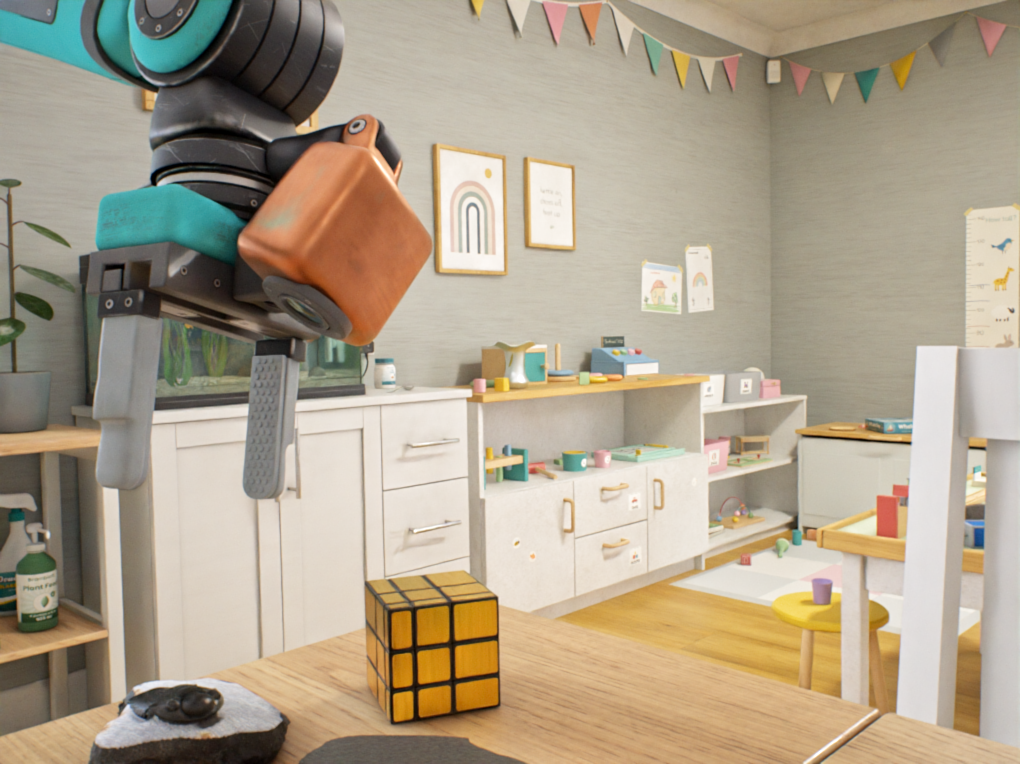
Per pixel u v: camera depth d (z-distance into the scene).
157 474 1.960
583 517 2.996
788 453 4.318
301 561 2.221
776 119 4.624
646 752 0.411
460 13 3.129
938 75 4.073
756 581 3.353
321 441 2.265
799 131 4.541
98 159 2.277
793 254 4.594
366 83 2.854
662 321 4.015
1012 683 0.751
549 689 0.485
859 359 4.383
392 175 0.419
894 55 4.203
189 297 0.402
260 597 2.146
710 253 4.276
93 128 2.267
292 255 0.352
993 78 3.918
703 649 2.675
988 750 0.407
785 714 0.448
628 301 3.837
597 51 3.658
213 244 0.411
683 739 0.423
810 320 4.547
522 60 3.351
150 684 0.445
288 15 0.440
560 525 2.914
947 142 4.060
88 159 2.260
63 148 2.217
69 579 2.248
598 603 3.144
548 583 2.879
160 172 0.434
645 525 3.242
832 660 2.568
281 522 2.179
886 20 4.207
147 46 0.437
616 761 0.402
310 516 2.246
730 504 4.397
